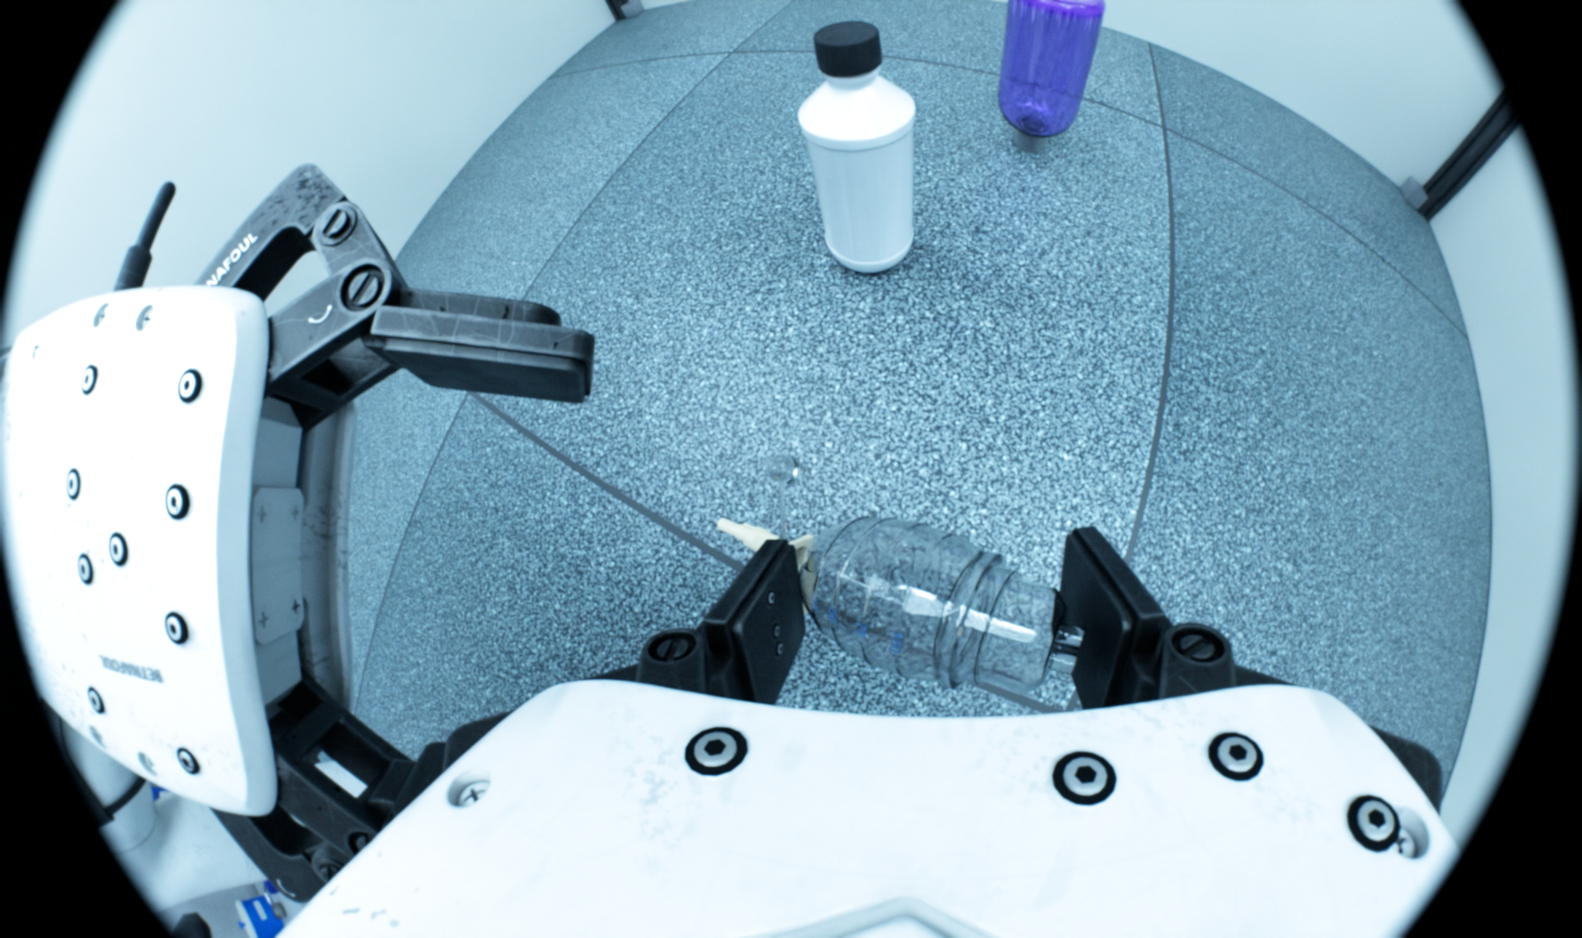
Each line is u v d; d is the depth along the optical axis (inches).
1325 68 5.99
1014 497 8.02
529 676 8.99
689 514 9.42
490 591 9.98
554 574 9.70
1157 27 10.72
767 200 11.92
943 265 9.98
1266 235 8.00
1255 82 9.39
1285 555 5.85
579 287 12.58
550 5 18.04
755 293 10.88
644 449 10.18
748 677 3.08
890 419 9.10
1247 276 7.89
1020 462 8.20
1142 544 7.05
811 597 4.00
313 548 2.45
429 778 2.07
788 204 11.68
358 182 14.29
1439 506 3.86
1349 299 6.60
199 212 6.99
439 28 13.43
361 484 12.95
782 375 9.97
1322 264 7.17
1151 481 7.36
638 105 16.01
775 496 9.13
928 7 14.76
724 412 10.01
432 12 12.49
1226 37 8.74
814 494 8.97
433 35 13.41
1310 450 6.23
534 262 13.72
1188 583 6.50
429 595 10.45
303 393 2.04
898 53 13.54
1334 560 5.27
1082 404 8.22
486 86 18.02
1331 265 7.05
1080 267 9.16
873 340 9.75
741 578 3.59
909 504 8.47
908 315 9.76
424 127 16.14
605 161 14.85
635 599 9.07
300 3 6.31
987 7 14.11
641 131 15.03
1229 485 6.78
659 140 14.43
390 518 11.87
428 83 14.88
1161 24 10.46
